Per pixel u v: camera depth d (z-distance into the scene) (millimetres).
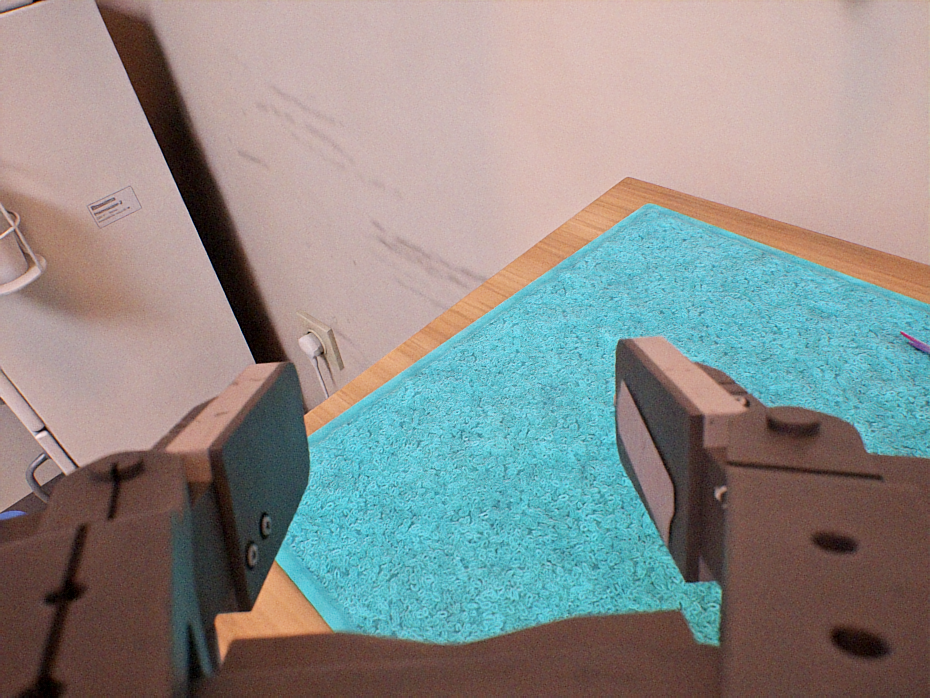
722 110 398
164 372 1021
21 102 752
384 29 564
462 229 645
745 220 401
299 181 825
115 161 848
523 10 457
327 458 298
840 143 362
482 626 234
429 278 738
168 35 852
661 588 236
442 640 232
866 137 352
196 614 55
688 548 81
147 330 973
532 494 271
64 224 835
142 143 863
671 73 407
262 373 104
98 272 889
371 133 661
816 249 372
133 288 932
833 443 65
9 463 1278
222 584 79
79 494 65
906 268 351
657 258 377
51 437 938
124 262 908
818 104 359
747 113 388
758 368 307
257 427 90
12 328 840
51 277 849
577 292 363
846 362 303
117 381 971
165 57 894
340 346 1035
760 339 320
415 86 577
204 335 1045
